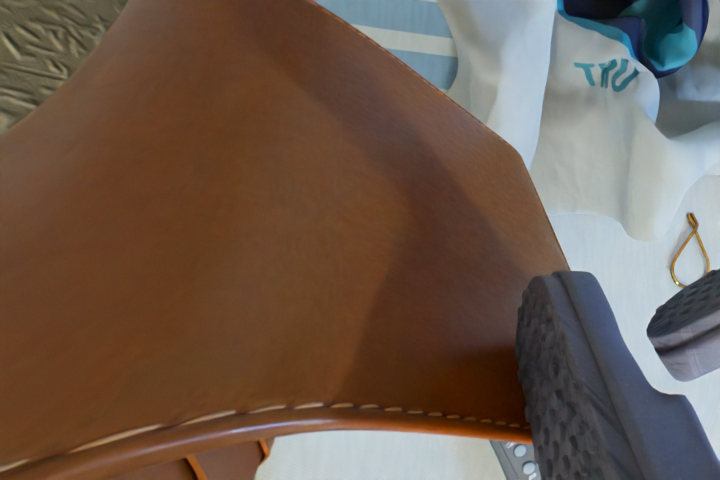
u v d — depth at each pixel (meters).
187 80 0.088
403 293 0.081
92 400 0.051
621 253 0.318
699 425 0.067
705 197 0.341
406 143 0.119
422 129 0.133
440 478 0.277
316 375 0.060
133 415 0.050
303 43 0.115
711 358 0.091
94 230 0.063
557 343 0.075
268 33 0.109
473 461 0.283
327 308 0.067
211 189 0.071
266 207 0.073
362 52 0.135
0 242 0.062
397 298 0.079
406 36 0.270
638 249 0.323
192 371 0.054
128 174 0.070
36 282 0.058
